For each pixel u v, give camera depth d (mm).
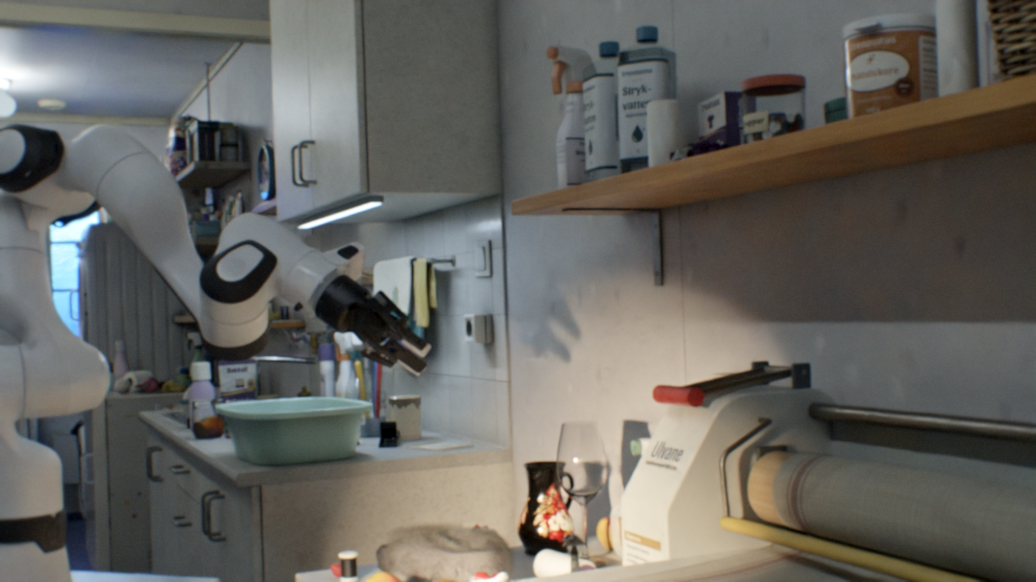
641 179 1585
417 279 2866
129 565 5007
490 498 2535
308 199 2834
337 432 2441
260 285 1606
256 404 2686
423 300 2836
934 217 1386
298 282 1633
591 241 2189
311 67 2770
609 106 1807
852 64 1239
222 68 5645
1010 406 1290
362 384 2899
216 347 1668
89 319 5542
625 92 1733
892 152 1293
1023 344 1271
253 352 1687
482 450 2547
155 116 7187
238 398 3340
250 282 1594
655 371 1988
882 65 1211
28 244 1731
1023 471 1212
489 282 2630
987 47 1205
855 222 1514
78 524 6906
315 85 2741
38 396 1668
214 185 5655
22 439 1676
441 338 2927
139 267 5637
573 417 2280
